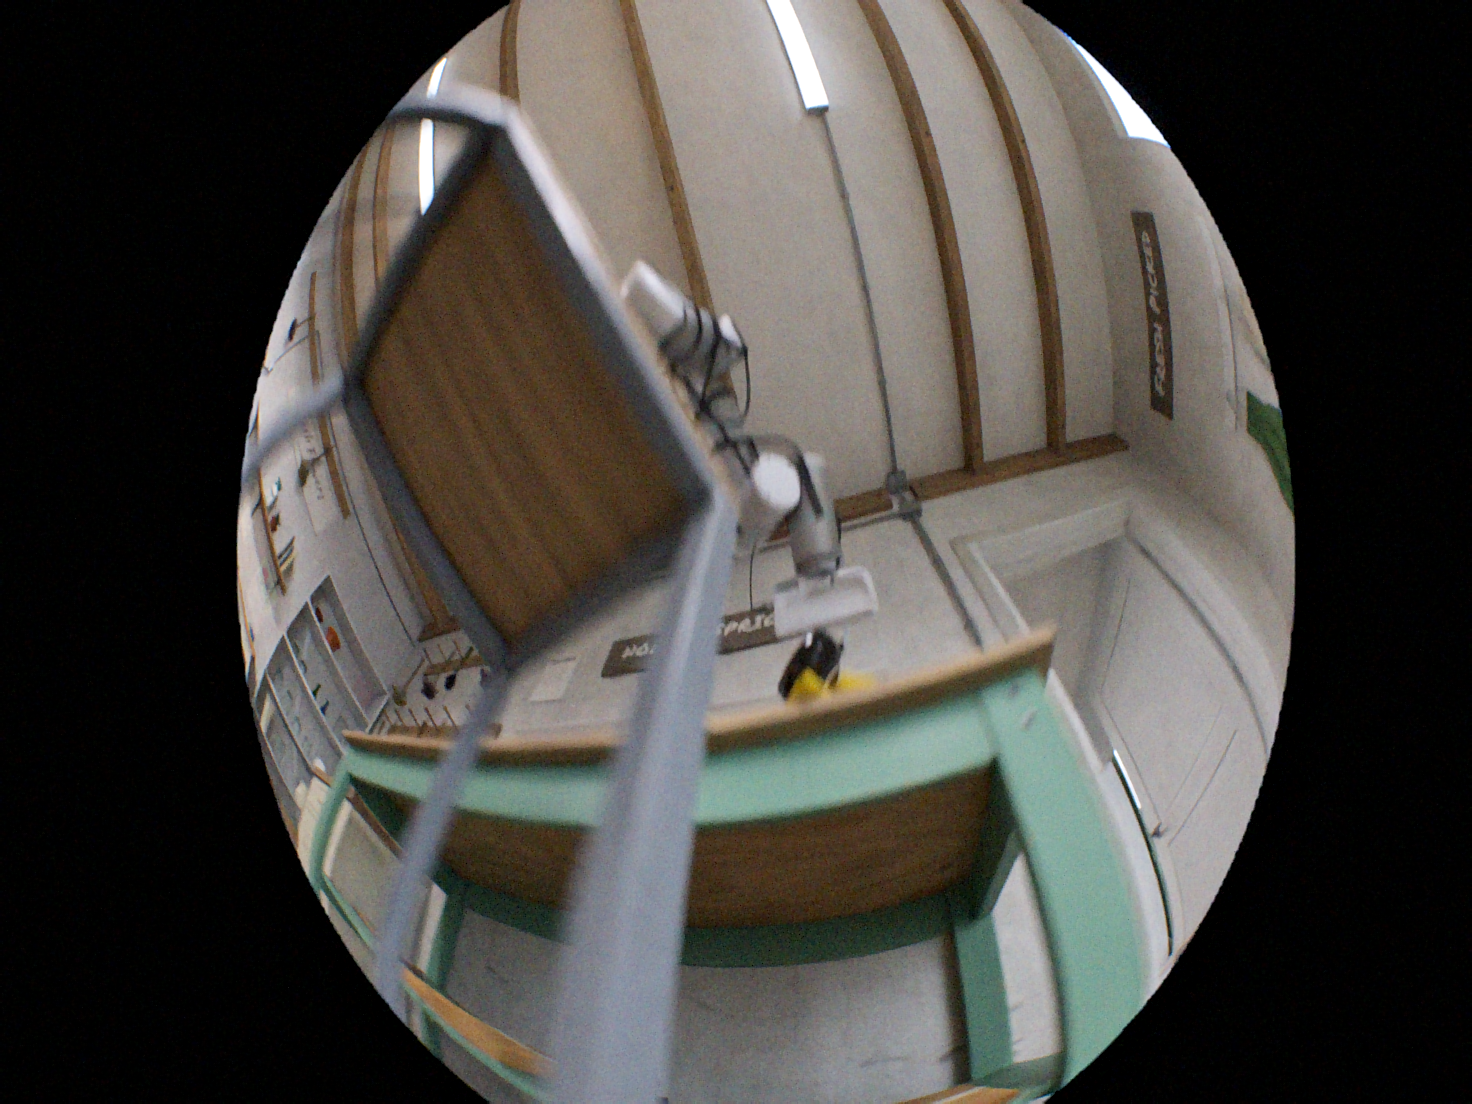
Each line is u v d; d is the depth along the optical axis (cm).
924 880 67.6
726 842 59.5
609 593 35.0
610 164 153.7
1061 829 27.5
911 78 119.1
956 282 165.4
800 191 162.8
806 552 79.5
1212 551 101.1
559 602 38.7
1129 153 79.1
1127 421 181.5
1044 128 124.5
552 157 147.6
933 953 62.5
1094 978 14.6
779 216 168.8
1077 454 192.7
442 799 25.9
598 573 37.1
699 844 60.2
